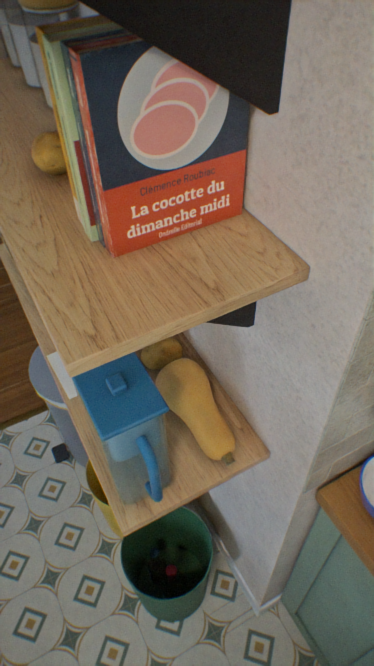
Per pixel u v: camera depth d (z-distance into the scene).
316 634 1.305
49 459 1.907
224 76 0.467
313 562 1.104
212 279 0.566
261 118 0.559
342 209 0.495
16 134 0.829
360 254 0.496
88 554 1.662
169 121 0.512
